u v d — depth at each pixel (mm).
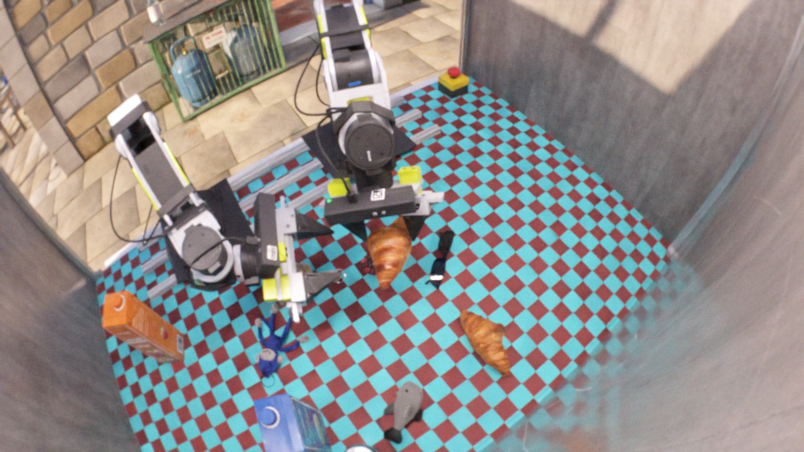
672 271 535
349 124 495
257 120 2401
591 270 803
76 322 601
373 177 561
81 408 446
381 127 456
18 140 2899
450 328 746
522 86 1030
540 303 767
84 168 2315
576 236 855
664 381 162
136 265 834
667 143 706
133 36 2011
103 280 806
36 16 1191
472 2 983
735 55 434
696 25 479
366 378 693
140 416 614
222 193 922
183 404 644
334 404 663
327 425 640
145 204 2039
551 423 345
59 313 539
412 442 621
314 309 774
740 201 319
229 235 849
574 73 842
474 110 1105
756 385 67
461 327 746
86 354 580
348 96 478
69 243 1886
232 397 662
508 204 910
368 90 480
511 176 959
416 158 999
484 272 812
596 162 941
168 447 583
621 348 397
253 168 974
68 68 1725
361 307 775
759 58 383
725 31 425
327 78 466
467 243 853
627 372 263
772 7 290
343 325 754
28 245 495
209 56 2611
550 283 791
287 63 2795
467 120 1080
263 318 756
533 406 648
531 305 765
